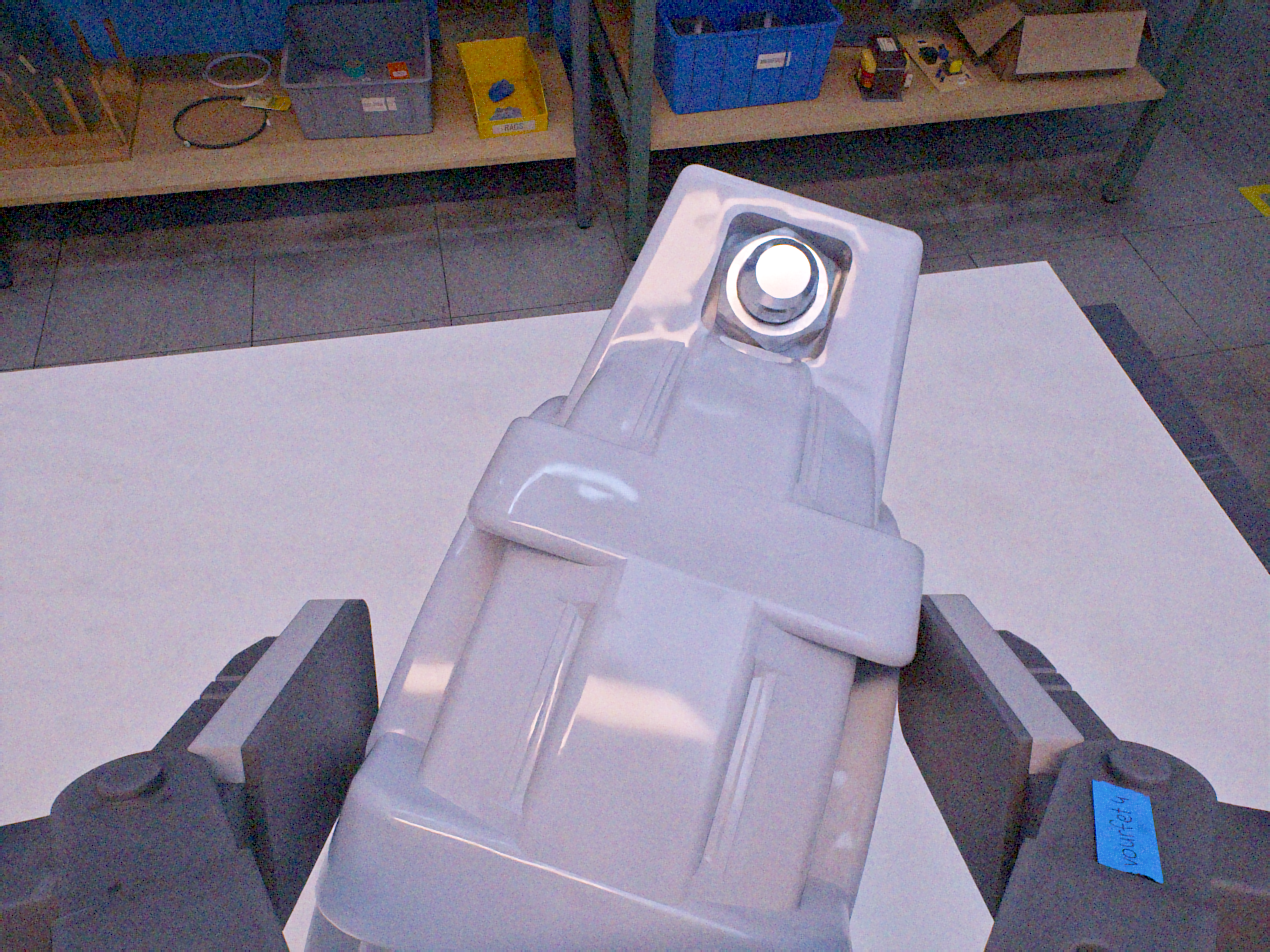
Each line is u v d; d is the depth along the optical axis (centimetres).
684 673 10.6
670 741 10.3
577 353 61.8
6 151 183.8
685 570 11.2
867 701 12.9
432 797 10.5
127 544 51.3
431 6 218.7
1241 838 8.2
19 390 57.6
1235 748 47.0
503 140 197.8
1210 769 46.3
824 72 191.5
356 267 202.3
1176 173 237.7
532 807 10.1
